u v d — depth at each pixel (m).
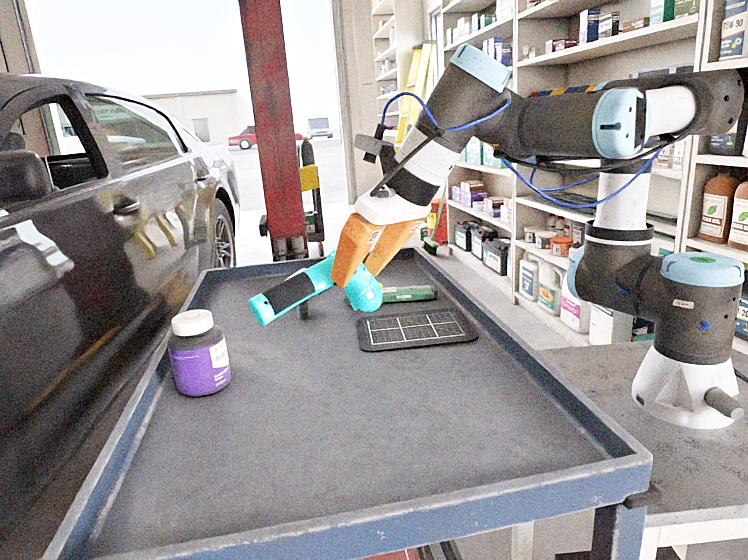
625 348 0.825
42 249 1.343
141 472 0.486
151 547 0.395
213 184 3.116
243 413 0.578
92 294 1.546
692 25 1.503
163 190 2.303
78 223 1.551
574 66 2.520
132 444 0.526
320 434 0.528
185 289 2.500
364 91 6.572
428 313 0.825
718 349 0.594
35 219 1.360
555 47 2.230
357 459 0.484
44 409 1.263
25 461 1.205
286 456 0.496
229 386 0.642
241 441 0.525
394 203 0.525
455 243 3.997
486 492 0.389
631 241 0.659
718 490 0.508
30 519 1.511
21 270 1.239
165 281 2.188
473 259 3.577
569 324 2.367
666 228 1.834
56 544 0.366
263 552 0.363
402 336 0.745
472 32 3.147
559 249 2.426
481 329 0.755
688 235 1.556
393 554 1.071
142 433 0.550
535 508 0.400
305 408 0.579
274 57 2.226
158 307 2.142
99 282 1.597
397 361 0.676
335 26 6.277
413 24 4.951
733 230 1.410
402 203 0.532
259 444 0.518
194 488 0.460
